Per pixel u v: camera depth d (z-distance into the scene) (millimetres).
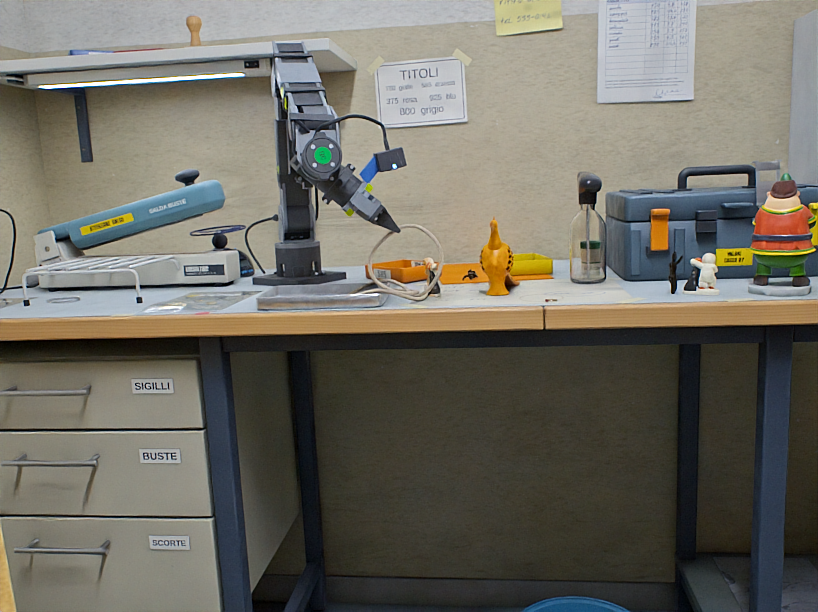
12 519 1368
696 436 1729
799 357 1734
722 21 1628
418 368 1845
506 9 1673
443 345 1222
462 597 1927
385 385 1863
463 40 1697
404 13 1702
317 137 1154
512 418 1840
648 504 1838
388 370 1855
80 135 1820
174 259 1538
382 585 1947
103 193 1860
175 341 1414
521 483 1867
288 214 1488
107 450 1321
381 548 1942
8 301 1448
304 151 1148
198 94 1789
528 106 1706
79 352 1355
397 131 1750
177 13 1761
